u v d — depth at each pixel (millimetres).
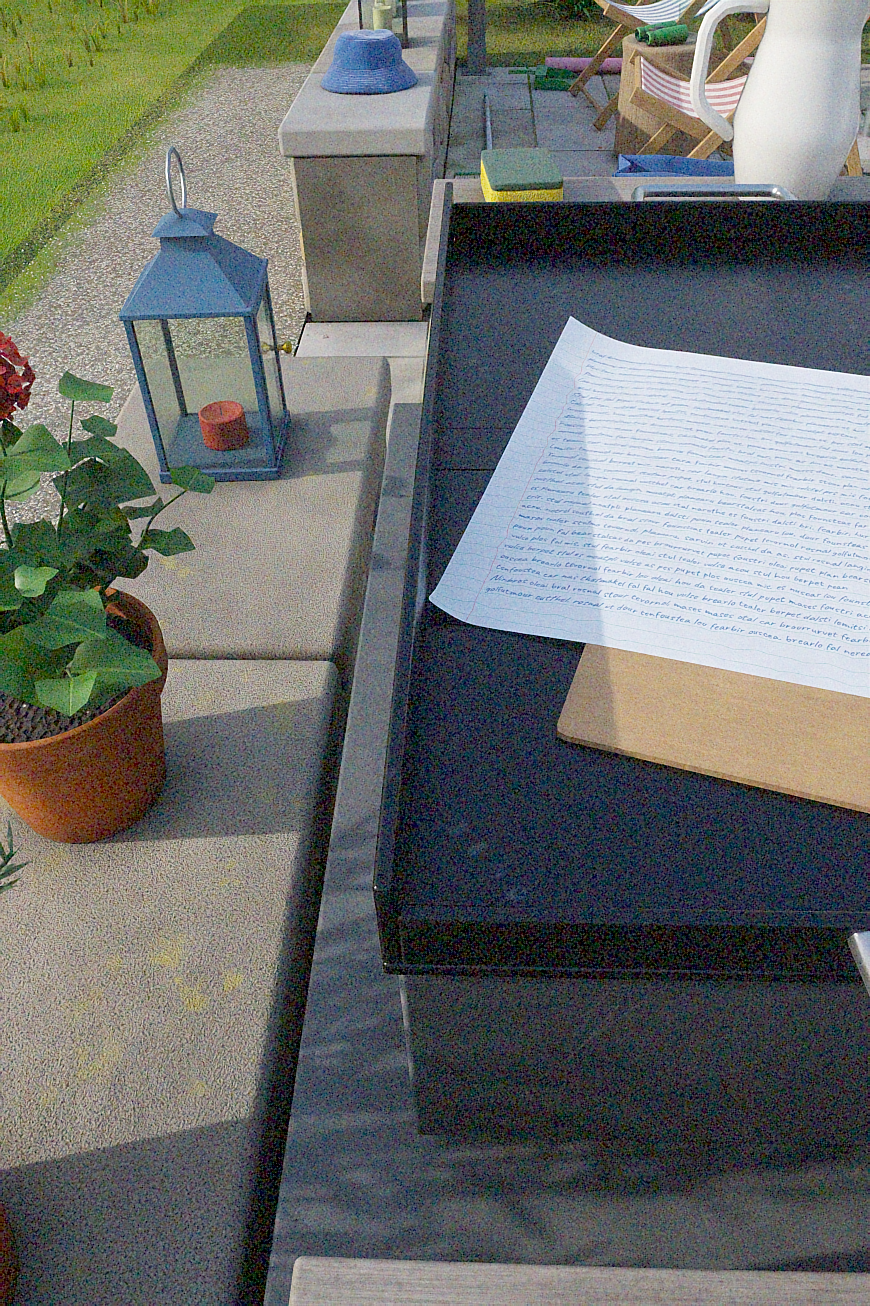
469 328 634
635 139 3538
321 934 512
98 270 3022
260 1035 699
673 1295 289
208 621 1032
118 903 782
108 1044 696
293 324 2696
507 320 642
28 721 738
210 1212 614
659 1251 400
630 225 732
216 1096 668
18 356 594
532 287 679
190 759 892
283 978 736
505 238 743
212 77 4803
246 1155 641
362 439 1291
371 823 564
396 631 685
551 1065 360
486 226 737
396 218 2508
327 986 491
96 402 2404
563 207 725
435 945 296
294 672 972
